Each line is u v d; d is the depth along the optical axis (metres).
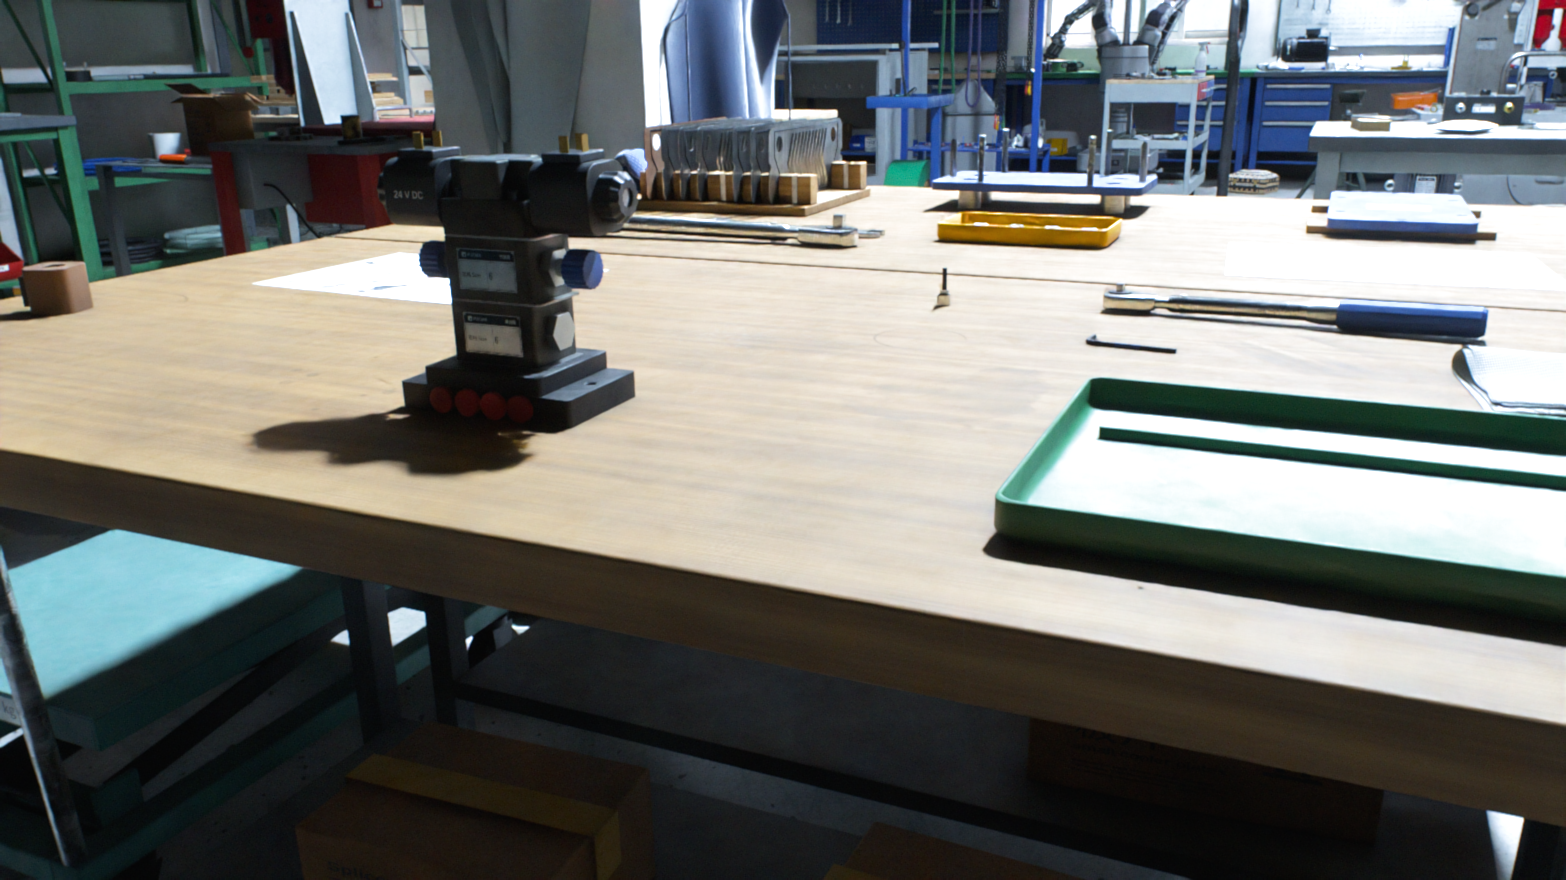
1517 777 0.419
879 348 0.932
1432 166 2.898
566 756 1.340
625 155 2.017
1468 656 0.453
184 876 1.372
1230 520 0.575
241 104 4.594
